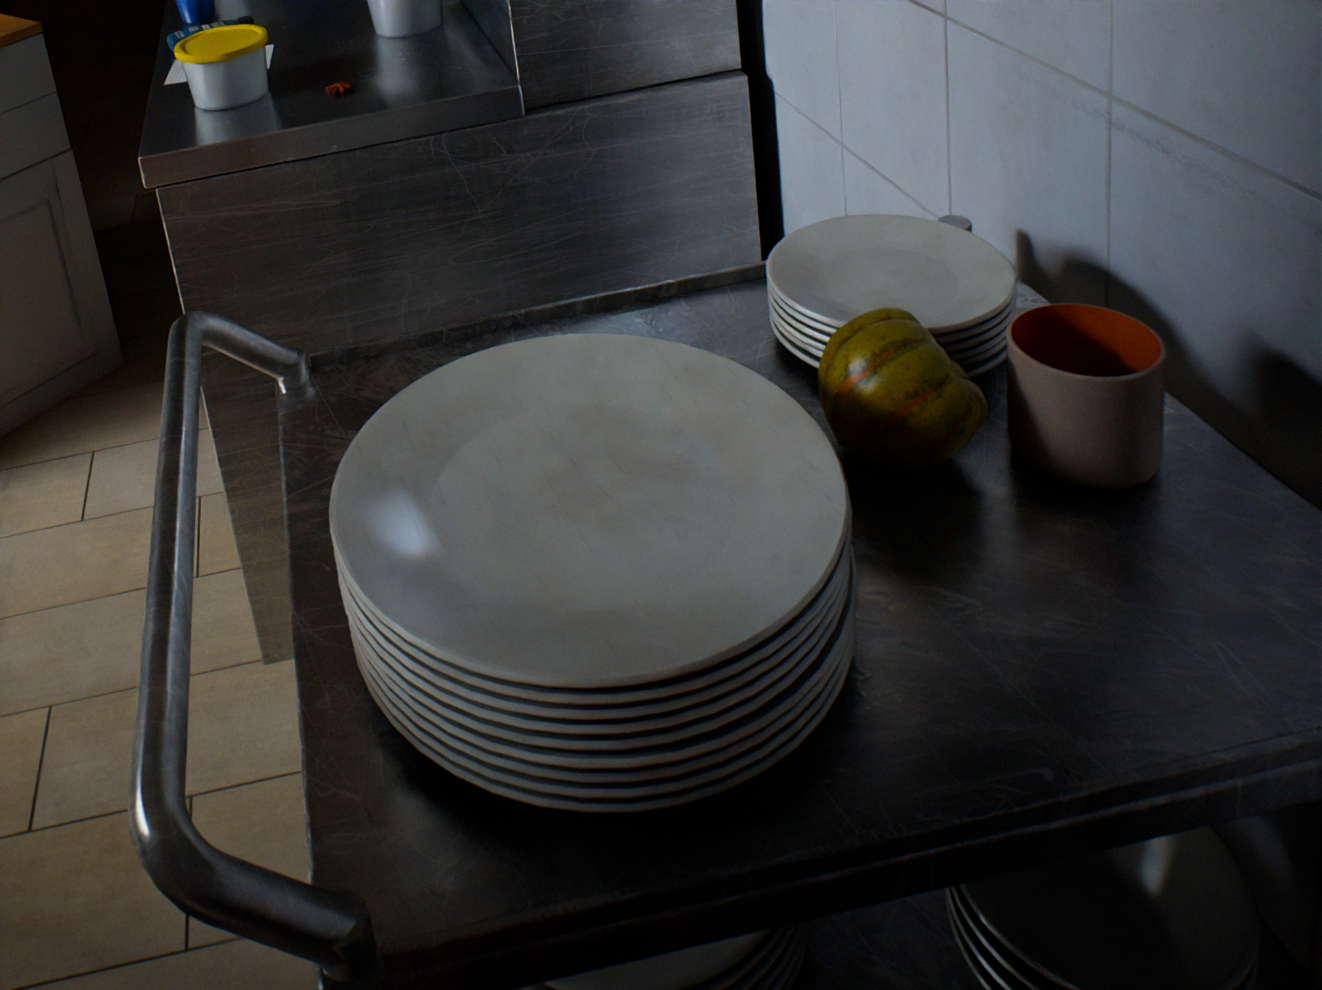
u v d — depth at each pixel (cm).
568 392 73.7
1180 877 72.2
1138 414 67.8
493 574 60.8
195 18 187.4
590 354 75.8
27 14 571.7
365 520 64.6
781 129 144.9
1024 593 64.2
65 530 213.3
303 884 51.6
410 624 56.8
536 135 142.5
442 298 146.8
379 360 94.7
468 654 54.6
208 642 183.4
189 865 49.6
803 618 54.6
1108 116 85.3
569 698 52.6
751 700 54.0
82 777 164.1
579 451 68.7
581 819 56.1
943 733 57.3
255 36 150.7
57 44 513.8
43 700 177.8
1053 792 52.6
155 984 136.5
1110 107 85.0
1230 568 63.6
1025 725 57.1
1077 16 86.6
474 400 73.9
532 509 64.8
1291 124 69.5
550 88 143.3
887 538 69.3
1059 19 88.7
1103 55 84.6
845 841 52.0
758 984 72.0
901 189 117.8
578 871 53.8
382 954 50.7
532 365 75.8
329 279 144.6
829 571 56.0
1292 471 74.2
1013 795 54.0
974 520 69.6
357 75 152.8
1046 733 56.5
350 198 142.1
